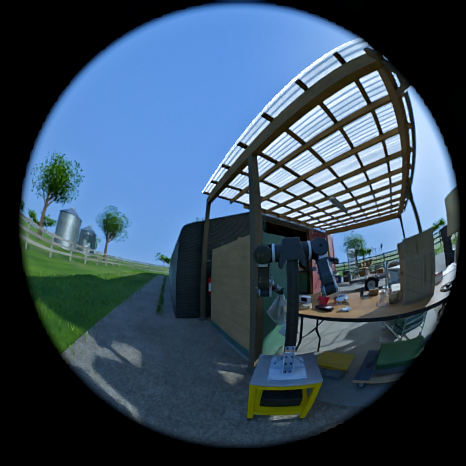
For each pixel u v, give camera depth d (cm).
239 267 164.4
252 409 24.1
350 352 65.8
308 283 486.9
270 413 19.8
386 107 46.1
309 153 181.0
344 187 242.3
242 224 367.8
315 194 303.0
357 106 74.5
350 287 401.7
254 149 152.7
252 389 32.4
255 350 87.1
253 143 158.0
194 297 251.6
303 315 75.0
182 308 231.0
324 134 126.8
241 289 151.1
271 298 129.9
